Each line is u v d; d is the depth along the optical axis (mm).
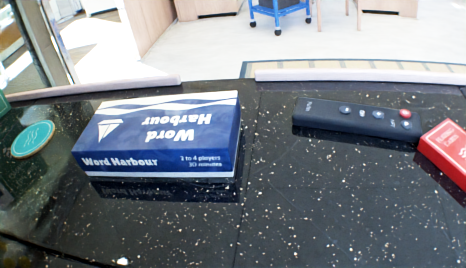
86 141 341
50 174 376
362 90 407
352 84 421
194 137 315
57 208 327
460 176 249
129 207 315
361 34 2474
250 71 2196
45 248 287
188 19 3275
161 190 327
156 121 347
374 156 313
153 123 345
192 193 318
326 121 348
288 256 246
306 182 304
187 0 3115
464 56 2016
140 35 2662
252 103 421
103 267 272
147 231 288
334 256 237
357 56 2175
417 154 301
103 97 508
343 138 342
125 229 293
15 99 583
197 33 2964
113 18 4152
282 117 388
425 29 2470
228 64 2340
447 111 344
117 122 360
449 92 373
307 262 239
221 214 292
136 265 260
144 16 2710
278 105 409
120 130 346
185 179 334
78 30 4126
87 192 340
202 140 309
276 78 450
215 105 352
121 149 319
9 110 563
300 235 260
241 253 257
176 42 2872
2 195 357
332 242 248
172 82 487
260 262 247
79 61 3046
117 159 329
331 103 367
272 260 246
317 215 272
